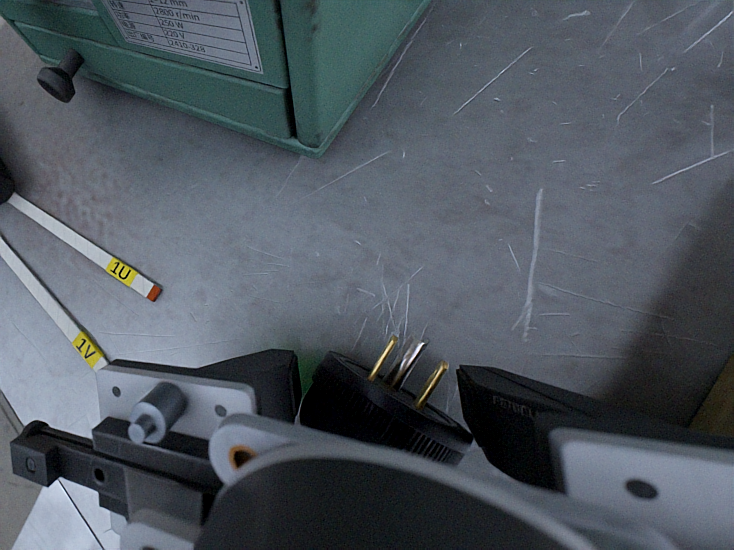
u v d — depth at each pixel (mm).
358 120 171
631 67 131
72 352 207
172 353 179
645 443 54
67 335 208
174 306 186
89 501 175
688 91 122
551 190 130
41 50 268
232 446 67
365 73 147
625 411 80
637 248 116
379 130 165
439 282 137
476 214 139
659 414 104
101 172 241
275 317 161
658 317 110
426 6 158
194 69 159
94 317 207
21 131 300
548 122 137
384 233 151
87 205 238
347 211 161
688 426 101
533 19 150
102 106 261
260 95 144
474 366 114
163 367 103
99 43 197
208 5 116
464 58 158
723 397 96
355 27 118
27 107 307
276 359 133
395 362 125
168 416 83
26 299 237
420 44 169
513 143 140
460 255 137
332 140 160
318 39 105
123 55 189
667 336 108
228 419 70
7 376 224
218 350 168
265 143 190
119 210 223
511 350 122
